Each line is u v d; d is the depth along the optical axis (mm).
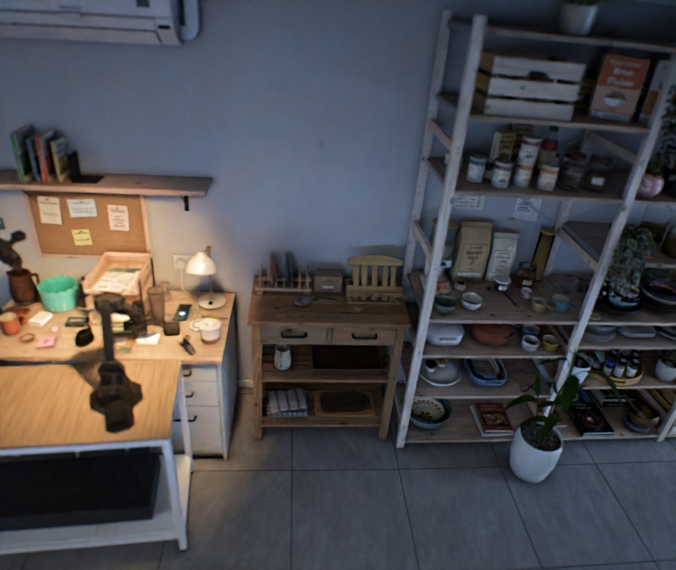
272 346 2916
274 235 2740
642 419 3001
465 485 2719
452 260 2820
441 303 2579
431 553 2363
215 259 2786
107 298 1914
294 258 2821
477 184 2234
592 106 2151
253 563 2256
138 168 2497
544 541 2453
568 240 2704
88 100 2315
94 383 2109
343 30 2252
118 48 2215
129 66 2256
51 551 2217
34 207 2542
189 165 2510
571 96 2006
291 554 2309
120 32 2041
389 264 2673
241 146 2483
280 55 2285
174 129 2415
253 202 2635
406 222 2761
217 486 2596
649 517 2608
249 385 3251
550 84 1976
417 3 2217
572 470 2855
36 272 2741
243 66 2296
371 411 2959
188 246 2734
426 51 2323
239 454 2789
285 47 2269
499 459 2893
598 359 2889
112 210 2584
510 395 2783
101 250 2693
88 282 2437
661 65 2081
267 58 2287
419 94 2420
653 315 2661
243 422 2997
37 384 2073
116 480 2293
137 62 2251
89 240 2655
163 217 2638
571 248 2926
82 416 1945
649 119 2068
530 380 2908
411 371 2628
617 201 2220
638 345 2683
